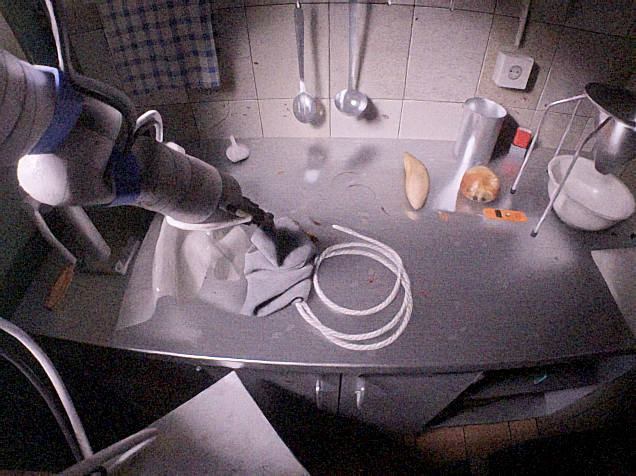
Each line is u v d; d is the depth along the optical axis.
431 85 0.842
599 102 0.518
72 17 0.698
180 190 0.328
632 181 0.765
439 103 0.878
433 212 0.751
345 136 0.973
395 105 0.892
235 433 0.495
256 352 0.538
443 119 0.913
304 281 0.615
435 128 0.936
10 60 0.141
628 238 0.681
